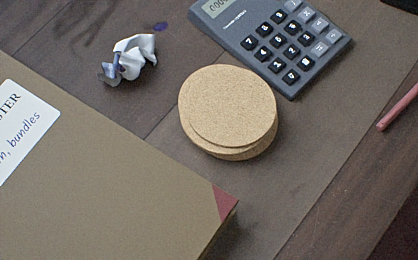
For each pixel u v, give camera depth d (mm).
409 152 728
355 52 780
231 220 682
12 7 778
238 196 694
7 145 668
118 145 676
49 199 647
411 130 740
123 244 633
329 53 763
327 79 761
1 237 627
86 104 728
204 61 761
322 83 759
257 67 747
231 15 771
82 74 744
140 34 746
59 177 657
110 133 681
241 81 725
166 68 754
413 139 735
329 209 694
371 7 810
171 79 748
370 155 724
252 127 702
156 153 675
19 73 705
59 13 778
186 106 708
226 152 692
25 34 762
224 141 693
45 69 744
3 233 629
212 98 714
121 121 722
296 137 727
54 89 699
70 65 748
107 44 763
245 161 711
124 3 789
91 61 752
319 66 755
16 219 636
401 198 704
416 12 805
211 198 658
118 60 742
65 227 636
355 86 760
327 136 730
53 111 688
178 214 649
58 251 625
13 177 654
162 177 665
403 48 787
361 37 790
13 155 664
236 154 695
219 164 708
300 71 750
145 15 783
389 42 790
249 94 719
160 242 636
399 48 787
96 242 632
